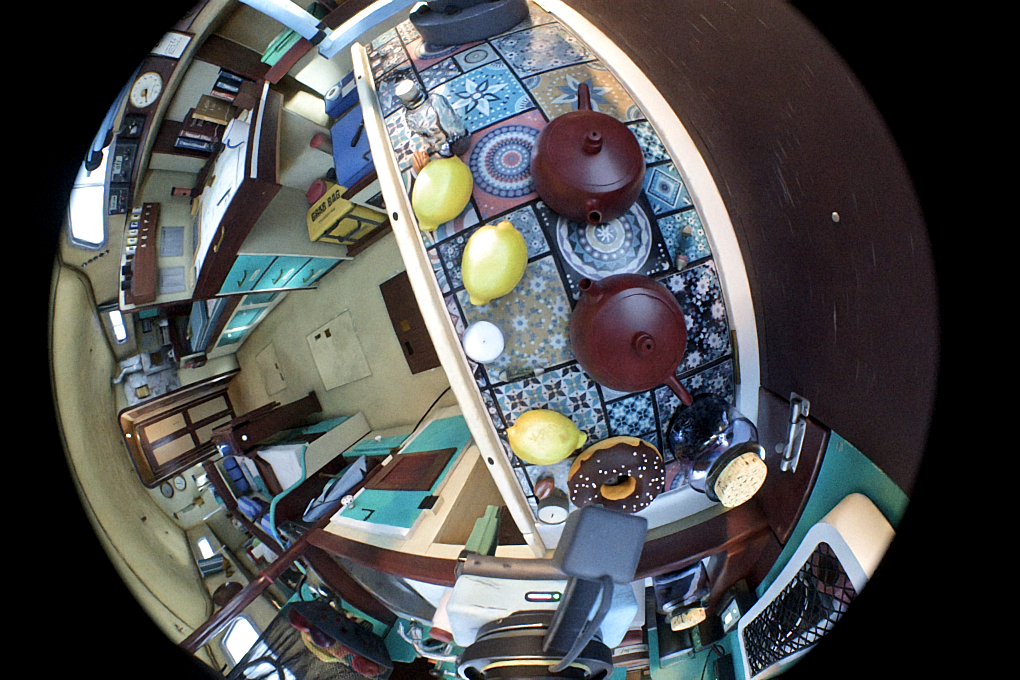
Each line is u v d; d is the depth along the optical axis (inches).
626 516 2.31
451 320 9.82
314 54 14.94
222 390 81.22
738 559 5.20
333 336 54.07
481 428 9.66
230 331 53.73
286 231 32.42
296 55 12.06
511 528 18.40
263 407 43.45
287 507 28.52
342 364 54.80
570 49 6.23
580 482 8.12
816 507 2.32
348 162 24.59
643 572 7.06
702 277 7.20
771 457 5.75
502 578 3.90
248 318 54.70
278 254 30.61
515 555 12.01
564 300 8.64
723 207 6.38
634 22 3.41
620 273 7.28
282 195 31.66
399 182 9.48
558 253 8.39
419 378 49.71
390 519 17.59
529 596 3.23
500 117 7.80
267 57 9.52
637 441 8.02
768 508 5.21
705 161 6.03
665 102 5.95
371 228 43.66
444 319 9.65
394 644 13.28
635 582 7.85
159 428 38.64
